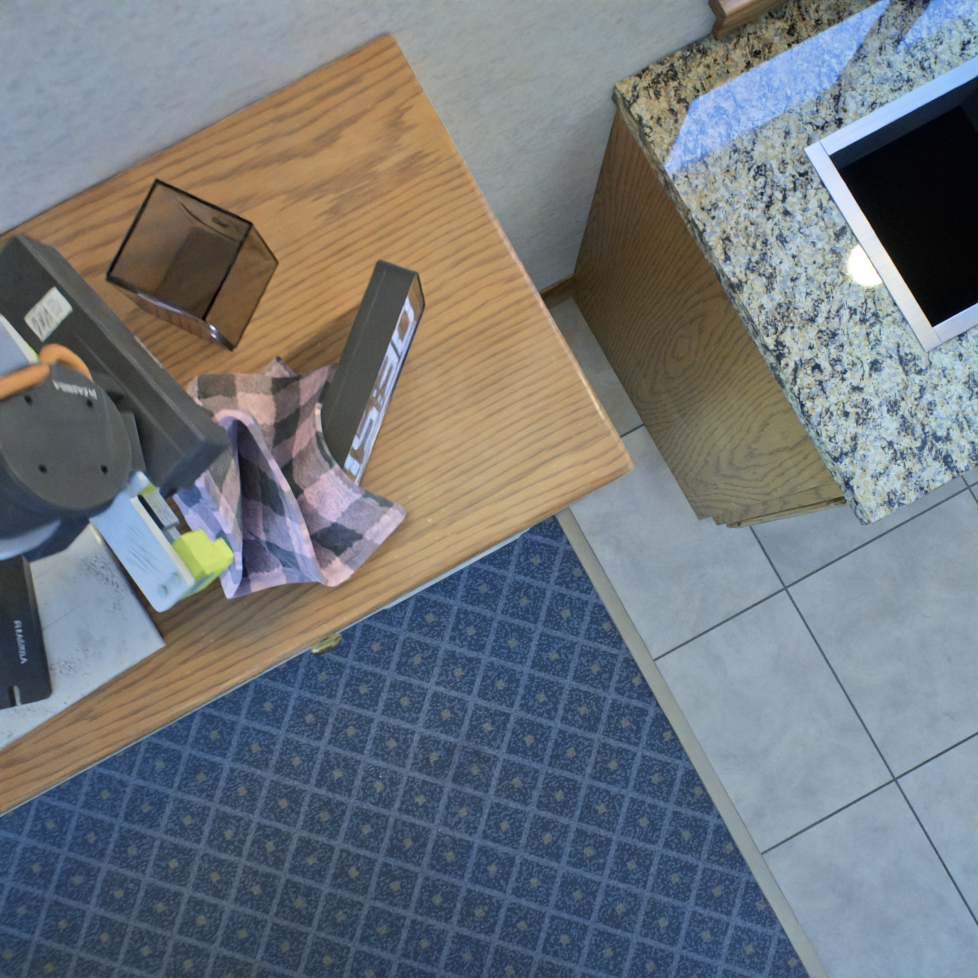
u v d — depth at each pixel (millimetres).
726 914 1615
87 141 648
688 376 1307
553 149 1075
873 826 1625
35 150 629
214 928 1629
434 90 819
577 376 674
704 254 999
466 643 1667
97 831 1648
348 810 1643
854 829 1625
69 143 640
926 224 1331
